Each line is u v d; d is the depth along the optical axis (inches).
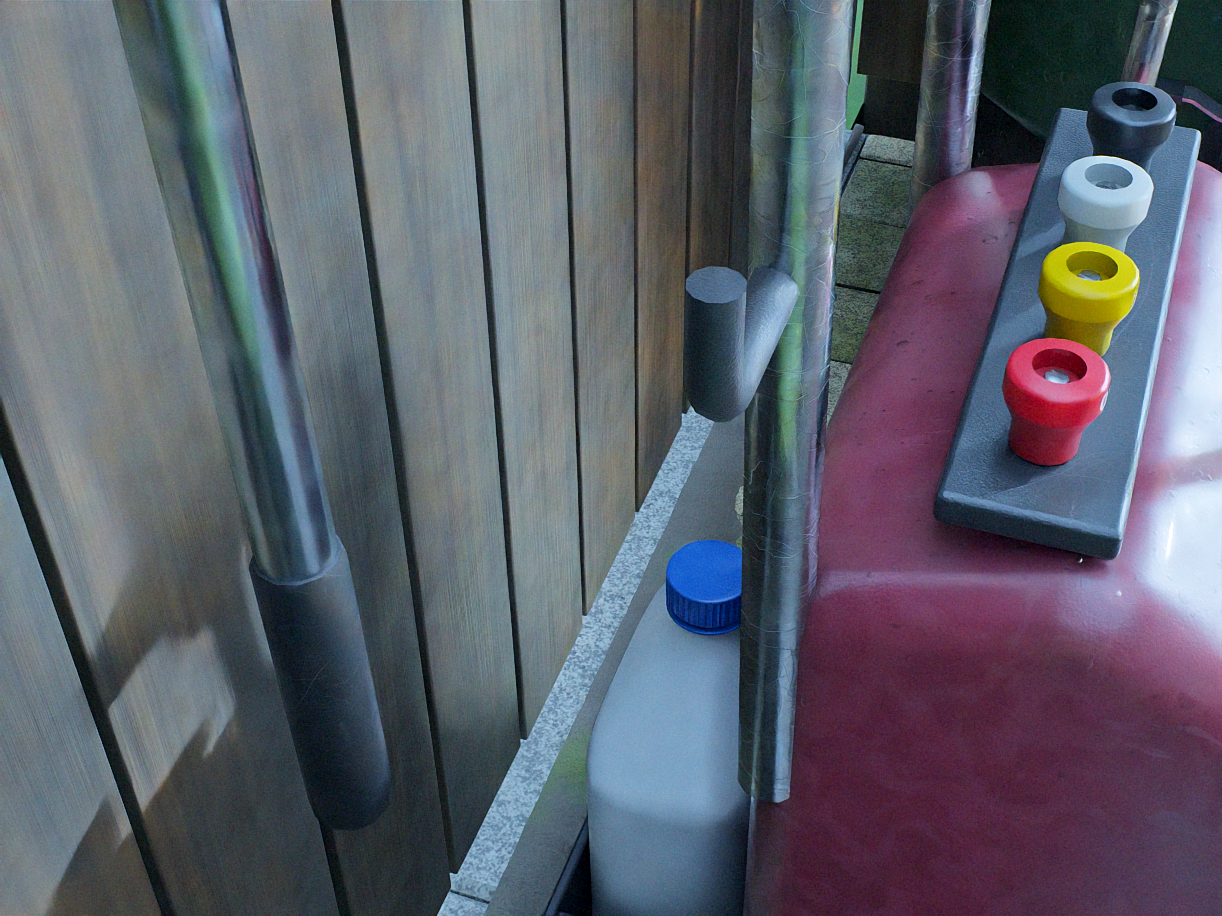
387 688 31.36
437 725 34.71
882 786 22.26
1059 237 23.35
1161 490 20.61
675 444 51.92
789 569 20.15
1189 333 22.82
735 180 49.00
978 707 20.62
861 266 58.48
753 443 19.06
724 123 46.25
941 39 25.82
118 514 21.08
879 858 23.32
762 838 24.39
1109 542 19.25
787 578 20.26
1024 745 20.79
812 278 17.33
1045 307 21.03
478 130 29.52
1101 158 22.60
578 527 41.25
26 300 18.31
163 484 21.97
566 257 35.63
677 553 28.96
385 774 20.75
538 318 34.78
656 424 46.64
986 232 25.53
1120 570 19.60
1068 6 38.13
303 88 23.12
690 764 28.68
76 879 22.12
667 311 44.99
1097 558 19.68
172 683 23.41
